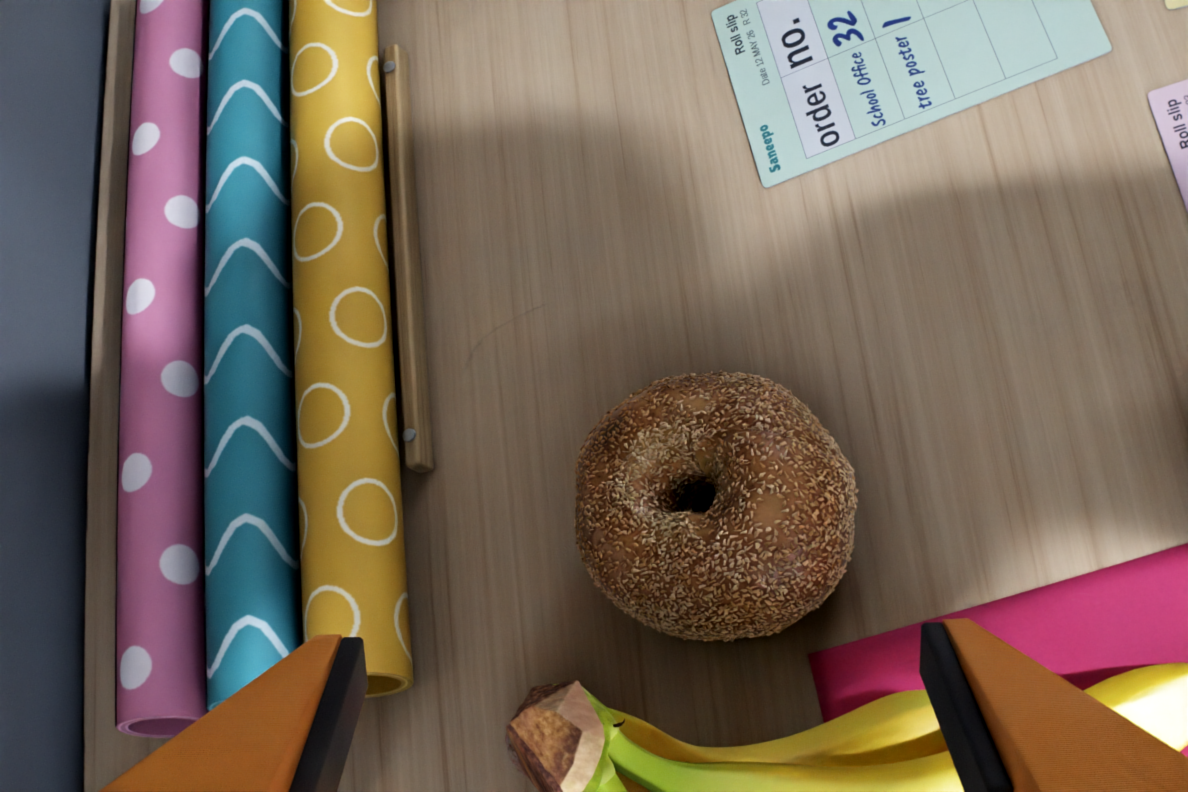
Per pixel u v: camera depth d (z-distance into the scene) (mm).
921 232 666
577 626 676
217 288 781
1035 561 597
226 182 805
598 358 717
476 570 708
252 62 835
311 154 783
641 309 716
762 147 715
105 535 819
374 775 696
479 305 758
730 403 622
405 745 694
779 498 598
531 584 693
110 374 858
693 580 603
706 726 634
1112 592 580
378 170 792
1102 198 634
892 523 628
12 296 862
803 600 600
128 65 944
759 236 701
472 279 765
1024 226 645
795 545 595
